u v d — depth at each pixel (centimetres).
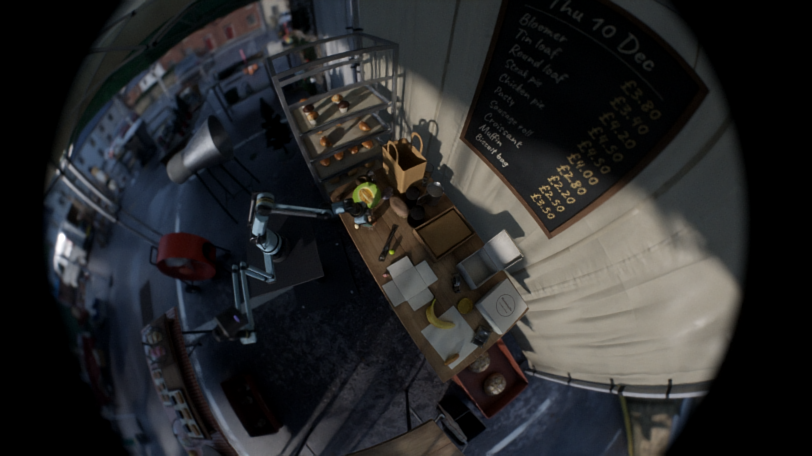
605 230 43.8
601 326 50.7
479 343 79.4
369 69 132.0
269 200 60.8
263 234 76.2
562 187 51.7
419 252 99.8
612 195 34.7
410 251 99.9
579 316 62.9
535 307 92.8
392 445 54.8
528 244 85.6
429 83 89.9
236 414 83.3
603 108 27.0
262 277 75.2
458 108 84.8
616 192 33.1
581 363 64.8
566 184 49.7
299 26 150.7
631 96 17.7
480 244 102.7
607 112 26.5
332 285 159.1
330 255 170.7
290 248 95.8
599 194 39.3
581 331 63.4
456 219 105.0
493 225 105.3
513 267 102.8
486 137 72.6
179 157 94.6
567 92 34.3
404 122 132.0
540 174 58.0
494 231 106.8
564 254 65.3
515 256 81.1
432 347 79.4
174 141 150.4
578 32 19.6
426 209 110.9
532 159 58.2
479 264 97.6
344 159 148.5
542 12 23.3
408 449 53.6
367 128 128.8
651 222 25.7
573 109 35.6
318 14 140.2
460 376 108.5
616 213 38.1
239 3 122.2
